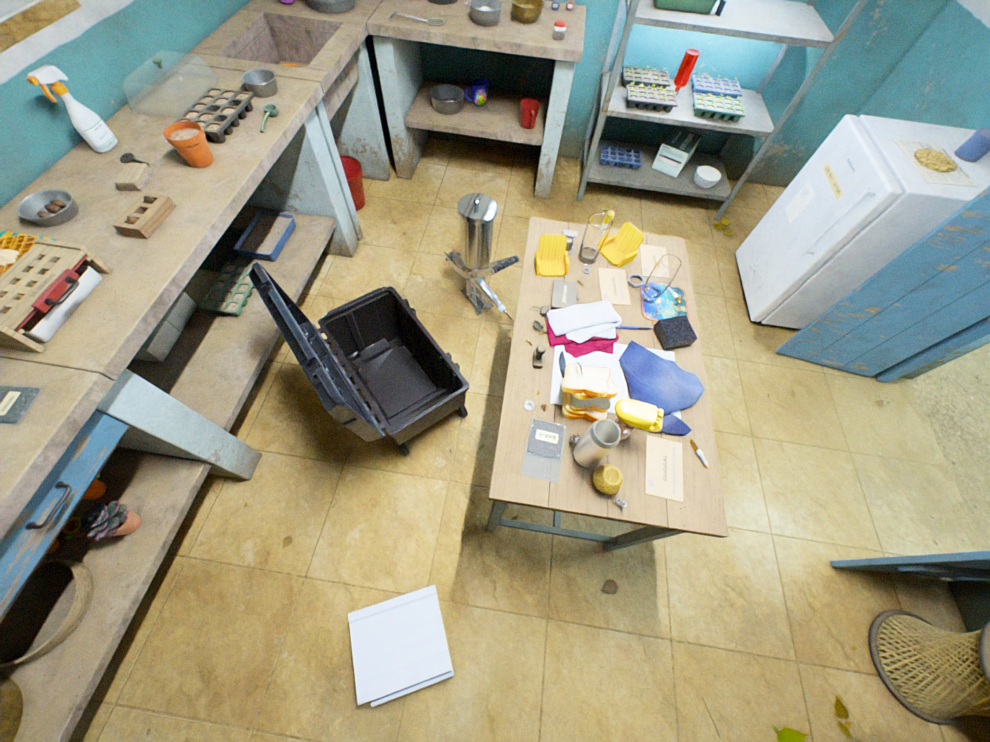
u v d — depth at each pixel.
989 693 1.108
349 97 2.170
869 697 1.352
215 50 1.648
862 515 1.666
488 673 1.328
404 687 1.256
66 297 0.892
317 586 1.428
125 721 1.220
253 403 1.769
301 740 1.220
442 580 1.459
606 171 2.510
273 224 1.891
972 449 1.857
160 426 1.126
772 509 1.658
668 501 0.898
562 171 2.768
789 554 1.571
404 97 2.257
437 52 2.409
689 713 1.304
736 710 1.315
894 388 1.999
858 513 1.669
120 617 1.123
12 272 0.904
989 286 1.453
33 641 1.086
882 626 1.438
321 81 1.576
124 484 1.304
